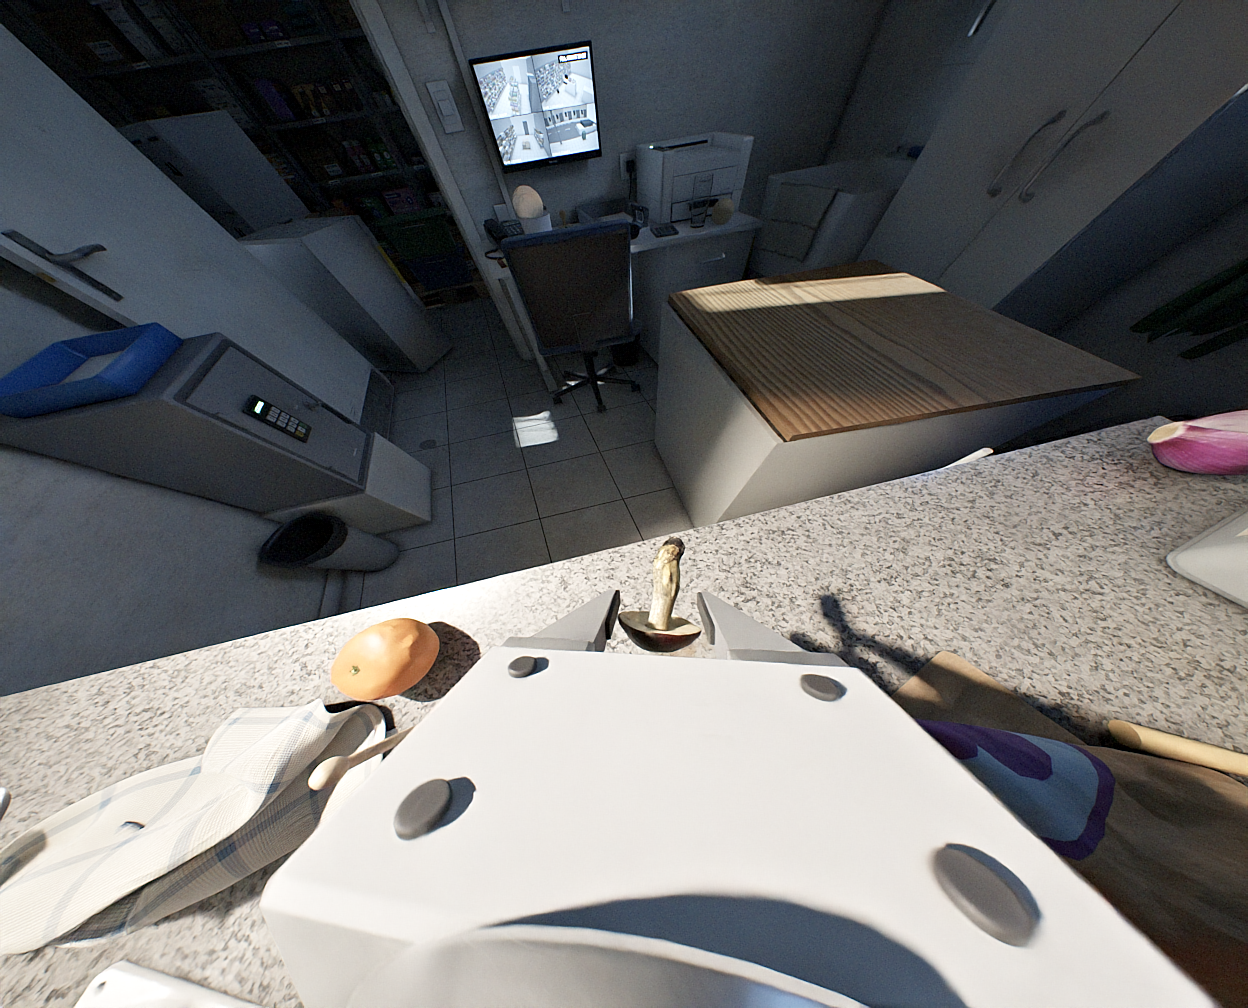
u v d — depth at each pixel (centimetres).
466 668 23.2
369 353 202.1
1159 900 12.4
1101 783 15.1
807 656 7.5
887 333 61.8
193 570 82.5
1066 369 50.9
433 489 148.1
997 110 70.9
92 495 71.1
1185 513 24.8
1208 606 21.0
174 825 16.7
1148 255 79.2
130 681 25.1
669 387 100.1
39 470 65.6
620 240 92.7
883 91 117.8
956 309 64.3
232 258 120.1
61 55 215.3
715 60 111.1
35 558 61.0
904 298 68.9
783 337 64.6
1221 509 24.7
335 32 214.1
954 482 28.5
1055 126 65.0
